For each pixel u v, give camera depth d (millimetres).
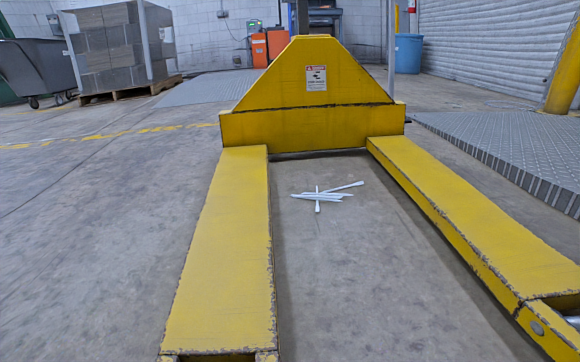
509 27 2258
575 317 331
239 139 1014
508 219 526
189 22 5044
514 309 362
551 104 1612
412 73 3744
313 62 927
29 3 4527
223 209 639
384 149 931
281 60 915
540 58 2000
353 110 1009
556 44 1878
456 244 519
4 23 4098
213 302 396
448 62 3327
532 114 1626
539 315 324
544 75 1984
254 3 5028
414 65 3691
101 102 2965
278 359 310
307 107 991
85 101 2980
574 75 1489
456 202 607
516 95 2277
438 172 754
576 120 1414
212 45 5286
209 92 2592
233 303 395
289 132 1021
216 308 386
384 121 1036
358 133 1047
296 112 994
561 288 359
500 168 873
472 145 1024
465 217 551
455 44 3114
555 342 307
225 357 322
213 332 347
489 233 493
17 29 4676
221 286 427
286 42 4223
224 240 535
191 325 356
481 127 1296
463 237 496
